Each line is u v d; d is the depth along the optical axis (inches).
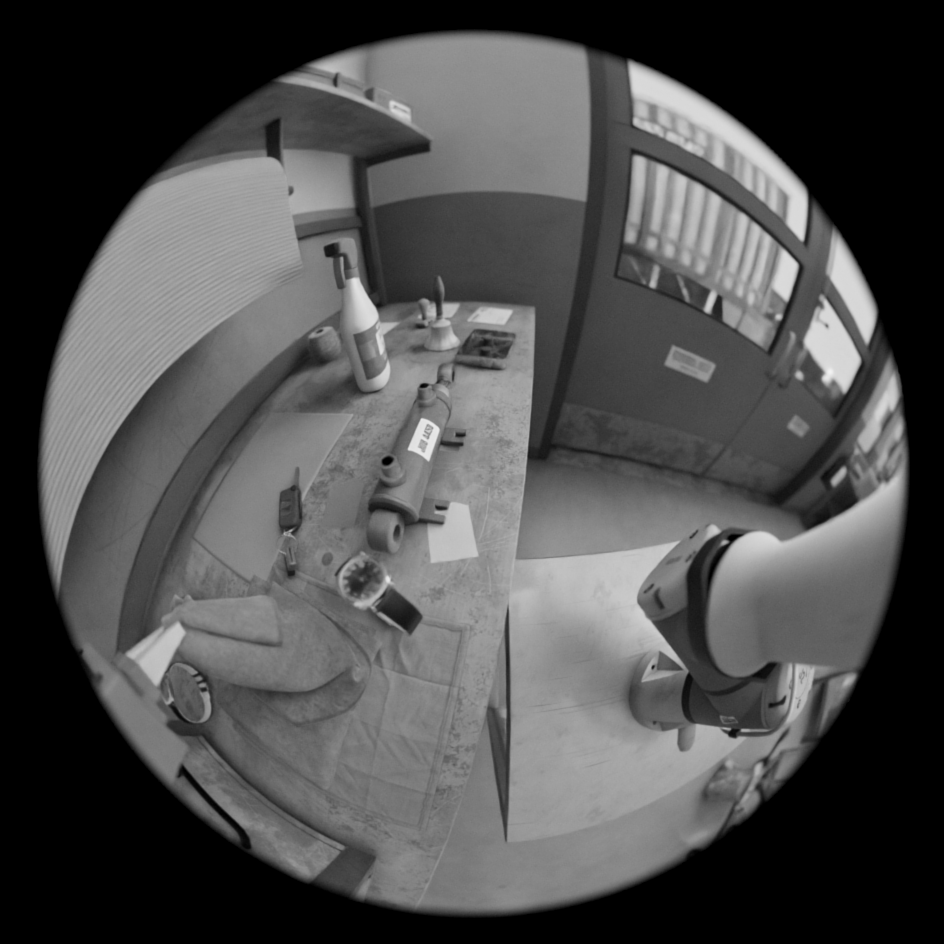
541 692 8.20
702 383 34.70
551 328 33.22
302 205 11.40
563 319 31.55
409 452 9.73
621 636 9.37
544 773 5.47
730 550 3.50
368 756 4.59
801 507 38.16
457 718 5.92
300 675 4.96
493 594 8.73
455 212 21.49
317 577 8.88
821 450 23.47
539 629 10.04
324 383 17.86
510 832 3.02
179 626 2.17
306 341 19.62
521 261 26.06
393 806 3.14
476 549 9.83
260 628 4.35
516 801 4.49
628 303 29.74
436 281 15.87
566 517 48.41
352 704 5.55
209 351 10.44
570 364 37.31
